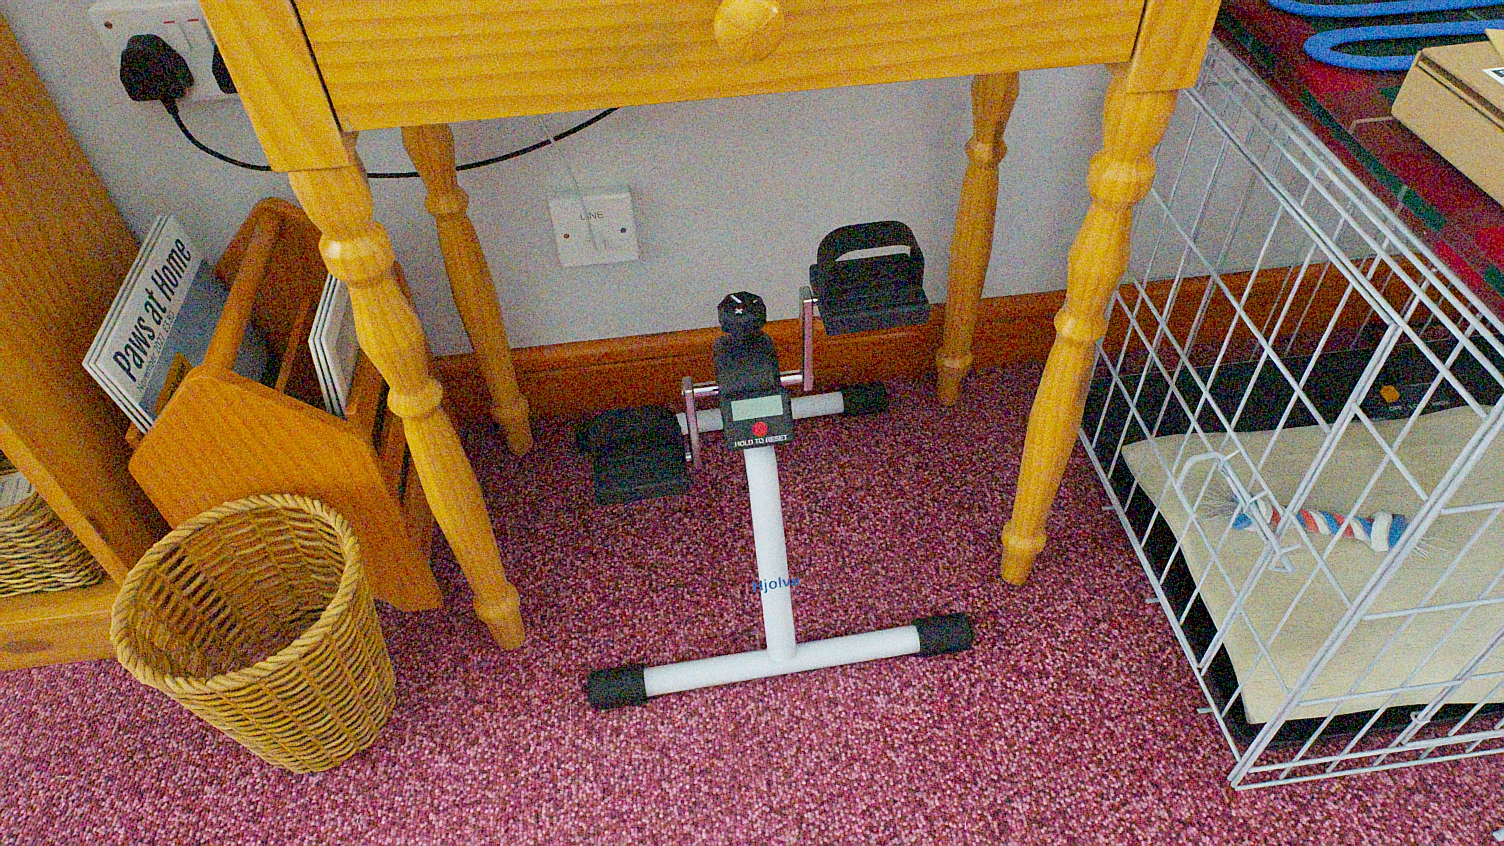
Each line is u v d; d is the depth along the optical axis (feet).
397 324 2.274
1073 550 3.521
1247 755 2.808
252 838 2.892
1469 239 1.816
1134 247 3.888
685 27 1.846
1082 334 2.569
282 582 3.063
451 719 3.136
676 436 3.094
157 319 2.892
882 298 2.800
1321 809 2.863
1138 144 2.165
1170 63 2.023
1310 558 3.330
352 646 2.740
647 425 3.063
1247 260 4.014
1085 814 2.872
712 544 3.584
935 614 3.353
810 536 3.597
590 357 3.861
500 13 1.784
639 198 3.439
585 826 2.889
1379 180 2.016
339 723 2.871
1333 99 2.134
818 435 3.943
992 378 4.140
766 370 2.905
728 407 2.832
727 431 2.844
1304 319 4.228
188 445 2.741
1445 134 1.919
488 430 4.014
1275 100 2.341
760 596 3.424
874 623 3.336
